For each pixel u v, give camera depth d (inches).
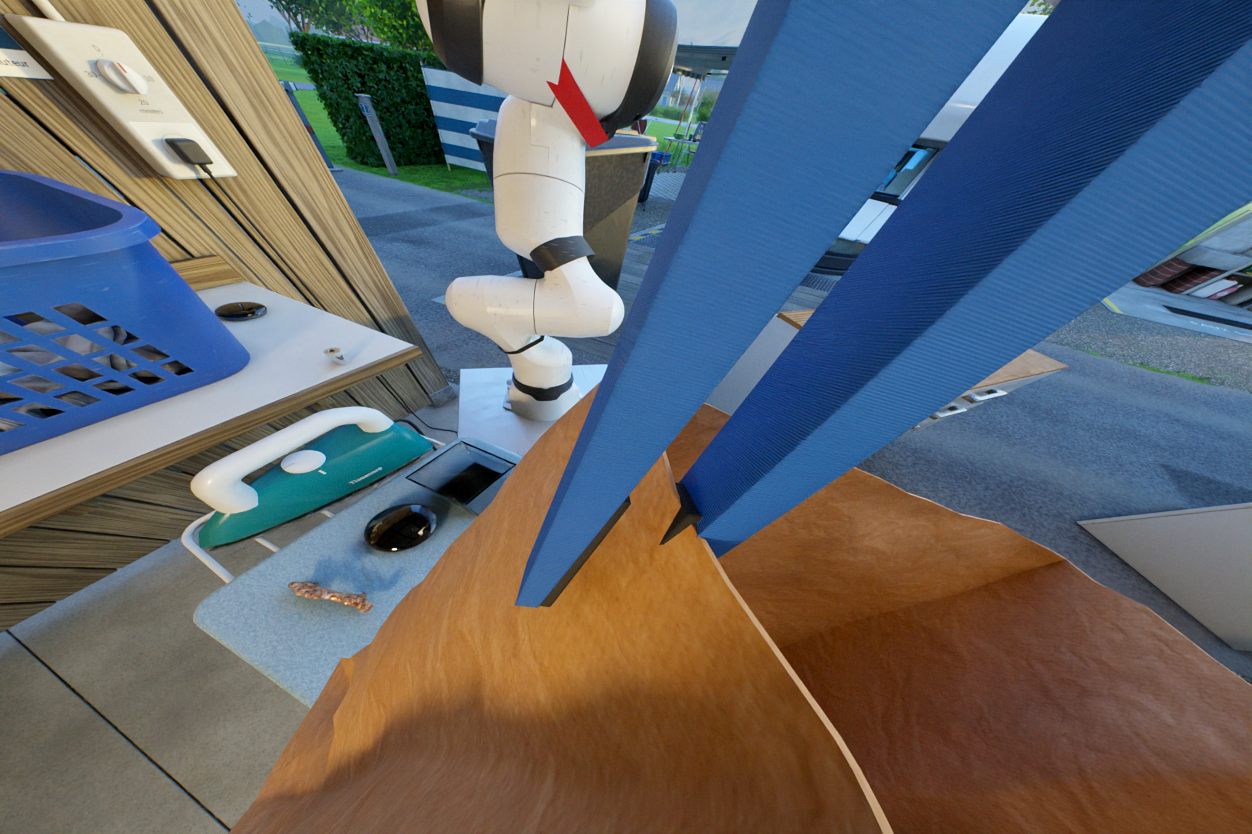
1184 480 71.40
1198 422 88.97
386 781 2.99
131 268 14.41
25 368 14.14
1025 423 80.05
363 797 3.02
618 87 12.14
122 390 18.81
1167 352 121.43
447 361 73.16
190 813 27.48
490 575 3.14
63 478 15.24
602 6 10.24
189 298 17.14
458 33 10.30
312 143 27.21
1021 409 84.20
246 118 23.82
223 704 32.12
